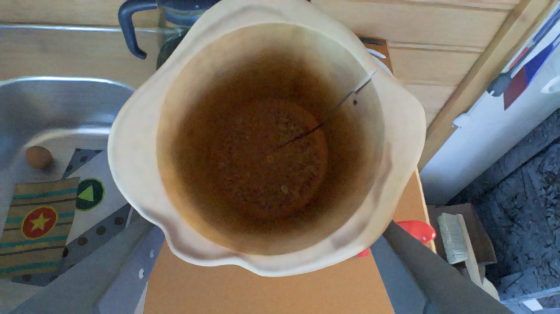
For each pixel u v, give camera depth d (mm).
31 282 563
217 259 87
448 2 653
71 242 594
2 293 557
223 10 91
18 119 655
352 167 122
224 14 91
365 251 480
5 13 648
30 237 602
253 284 459
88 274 77
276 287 460
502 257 1144
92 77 613
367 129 108
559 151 928
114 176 87
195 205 109
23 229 611
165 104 90
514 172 1100
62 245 586
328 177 164
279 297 454
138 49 539
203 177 148
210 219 111
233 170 174
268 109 178
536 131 997
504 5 660
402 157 92
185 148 120
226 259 87
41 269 562
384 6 659
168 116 96
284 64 125
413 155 92
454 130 985
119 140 87
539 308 1072
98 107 672
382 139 94
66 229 606
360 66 95
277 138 177
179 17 468
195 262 87
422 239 494
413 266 85
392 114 93
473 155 1166
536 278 979
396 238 98
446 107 918
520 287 1041
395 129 92
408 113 93
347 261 485
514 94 798
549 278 933
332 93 129
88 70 620
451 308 70
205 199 130
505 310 69
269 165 176
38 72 609
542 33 688
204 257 86
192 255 86
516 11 659
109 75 618
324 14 94
